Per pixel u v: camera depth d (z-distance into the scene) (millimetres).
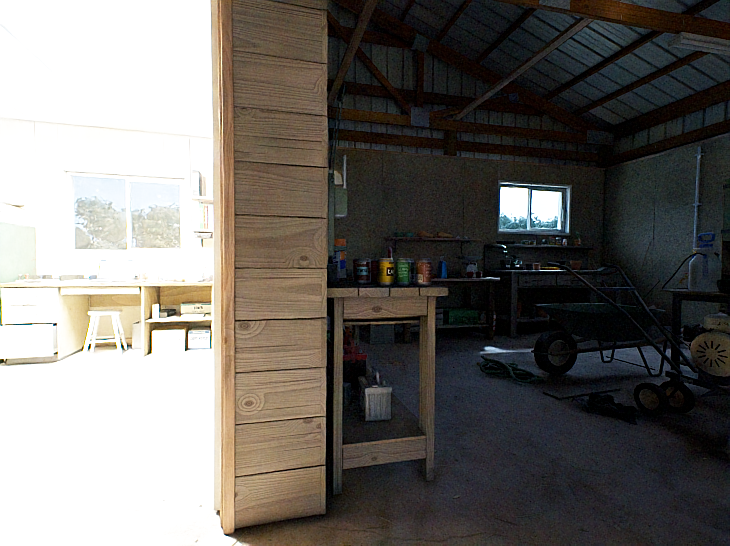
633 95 5195
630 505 1515
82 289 3648
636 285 5125
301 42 1342
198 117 3893
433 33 5231
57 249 4166
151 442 2001
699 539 1341
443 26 5051
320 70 1361
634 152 5684
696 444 2043
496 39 4981
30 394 2738
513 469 1757
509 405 2550
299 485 1392
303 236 1365
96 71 3005
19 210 3912
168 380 3049
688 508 1507
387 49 5239
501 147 5677
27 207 4087
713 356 2066
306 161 1359
